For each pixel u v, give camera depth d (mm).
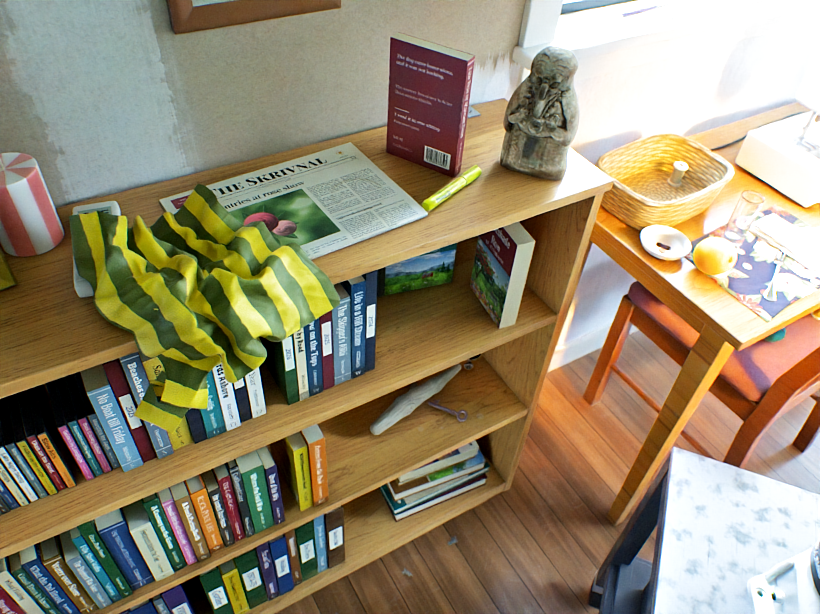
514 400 1373
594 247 1636
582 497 1647
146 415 775
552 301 1161
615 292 1853
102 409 800
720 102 1512
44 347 682
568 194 935
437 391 1357
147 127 856
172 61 819
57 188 846
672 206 1153
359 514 1483
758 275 1145
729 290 1111
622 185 1178
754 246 1202
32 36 722
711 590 914
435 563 1505
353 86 978
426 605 1438
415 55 858
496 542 1550
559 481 1675
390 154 981
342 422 1309
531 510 1613
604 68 1216
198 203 801
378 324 1119
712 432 1811
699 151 1296
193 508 985
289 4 832
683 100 1432
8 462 792
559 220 1071
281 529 1144
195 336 683
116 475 891
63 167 833
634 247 1180
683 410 1251
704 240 1117
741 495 1024
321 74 938
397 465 1247
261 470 1018
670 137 1319
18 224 744
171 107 856
